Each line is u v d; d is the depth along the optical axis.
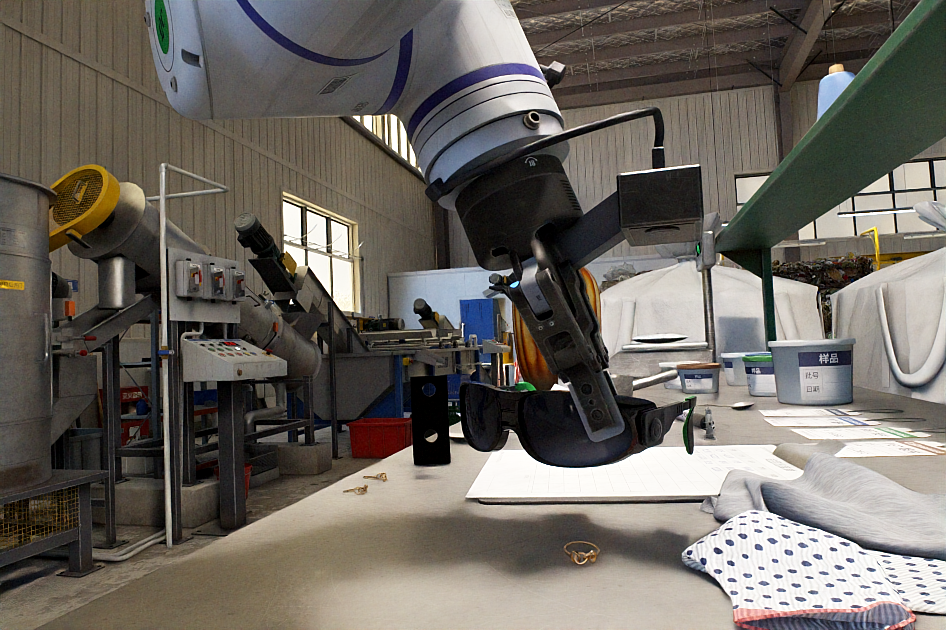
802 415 0.884
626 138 17.652
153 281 3.658
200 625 0.274
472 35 0.374
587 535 0.384
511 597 0.294
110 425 3.210
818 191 1.218
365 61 0.311
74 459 3.810
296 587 0.317
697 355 1.682
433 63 0.374
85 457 3.890
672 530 0.386
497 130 0.365
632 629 0.255
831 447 0.537
